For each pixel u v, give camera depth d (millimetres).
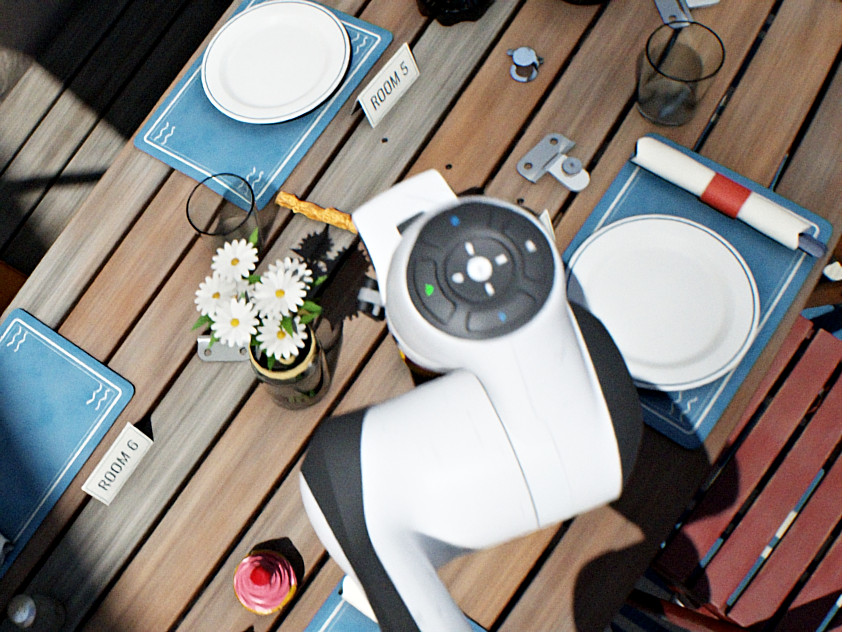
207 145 1027
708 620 961
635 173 816
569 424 385
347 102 974
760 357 731
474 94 914
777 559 909
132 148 1076
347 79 976
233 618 866
